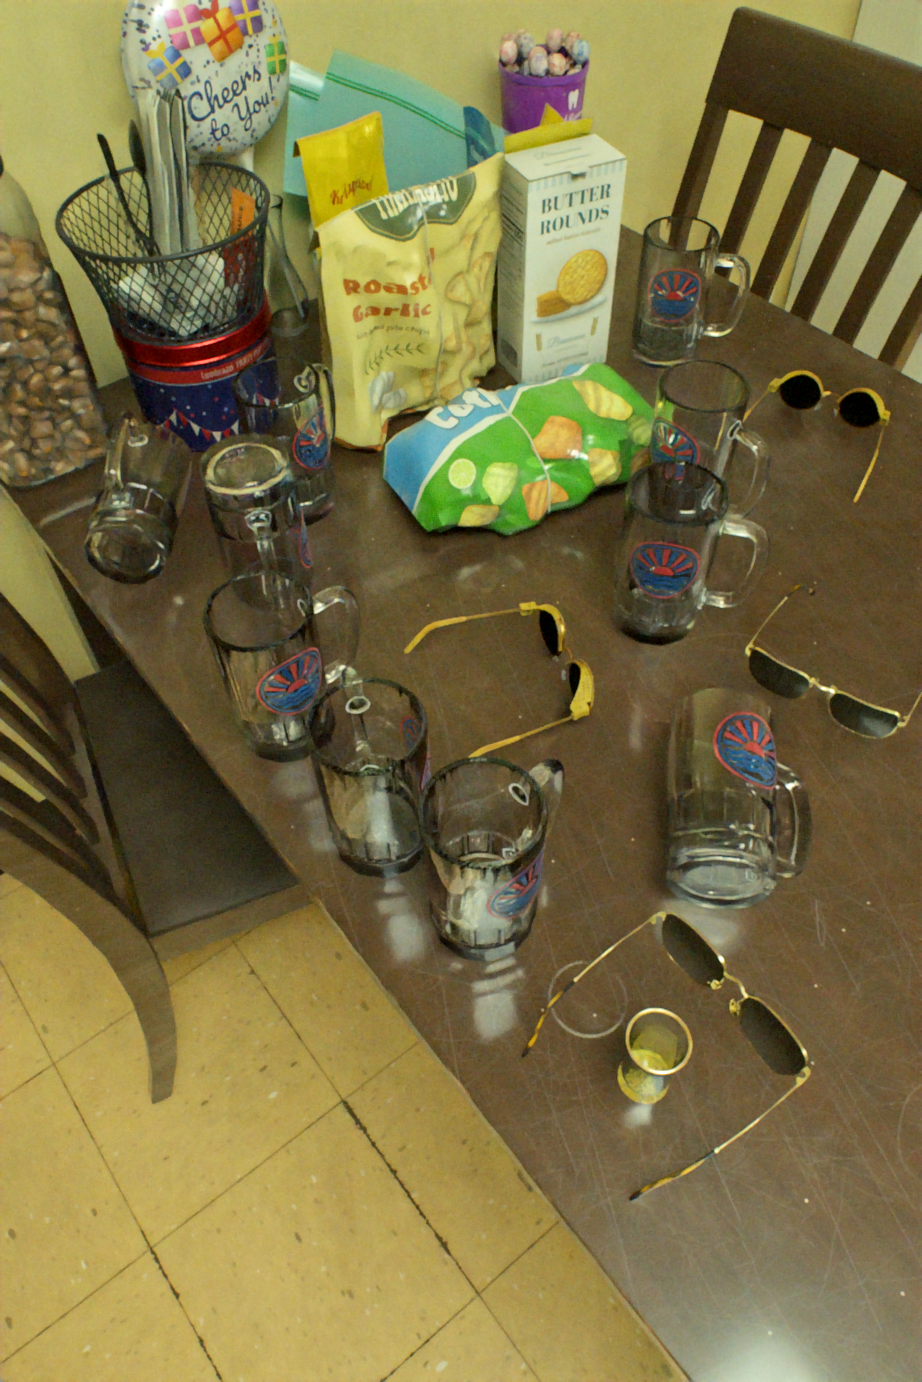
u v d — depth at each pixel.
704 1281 0.586
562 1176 0.624
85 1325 1.221
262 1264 1.261
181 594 0.953
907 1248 0.593
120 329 0.993
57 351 0.977
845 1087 0.654
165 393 1.032
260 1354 1.199
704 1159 0.597
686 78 1.494
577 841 0.775
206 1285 1.247
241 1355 1.199
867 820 0.780
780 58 1.239
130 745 1.215
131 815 1.155
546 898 0.745
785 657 0.887
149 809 1.157
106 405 1.148
